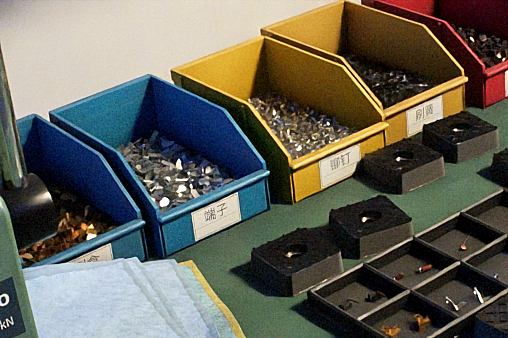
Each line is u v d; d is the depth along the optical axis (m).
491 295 0.807
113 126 1.037
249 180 0.928
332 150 0.960
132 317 0.807
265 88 1.118
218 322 0.794
